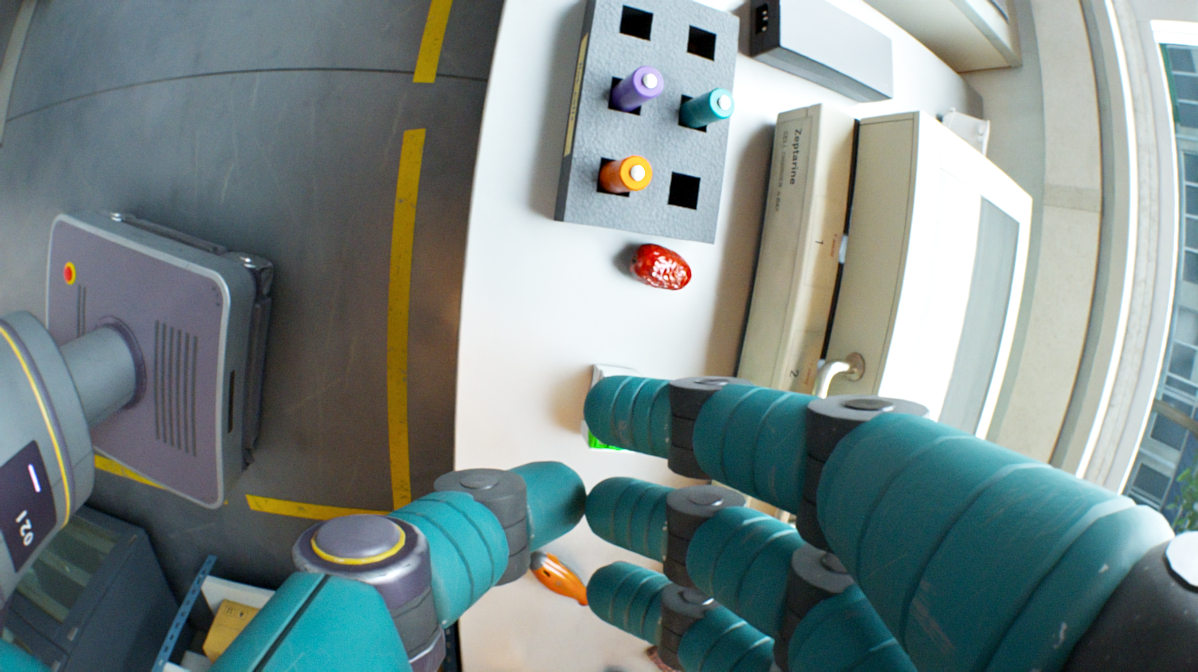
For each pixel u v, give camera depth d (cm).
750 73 30.5
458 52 90.7
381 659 5.8
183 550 90.8
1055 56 26.8
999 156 39.8
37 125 45.8
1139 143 21.3
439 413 108.1
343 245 93.1
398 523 10.1
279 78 78.8
